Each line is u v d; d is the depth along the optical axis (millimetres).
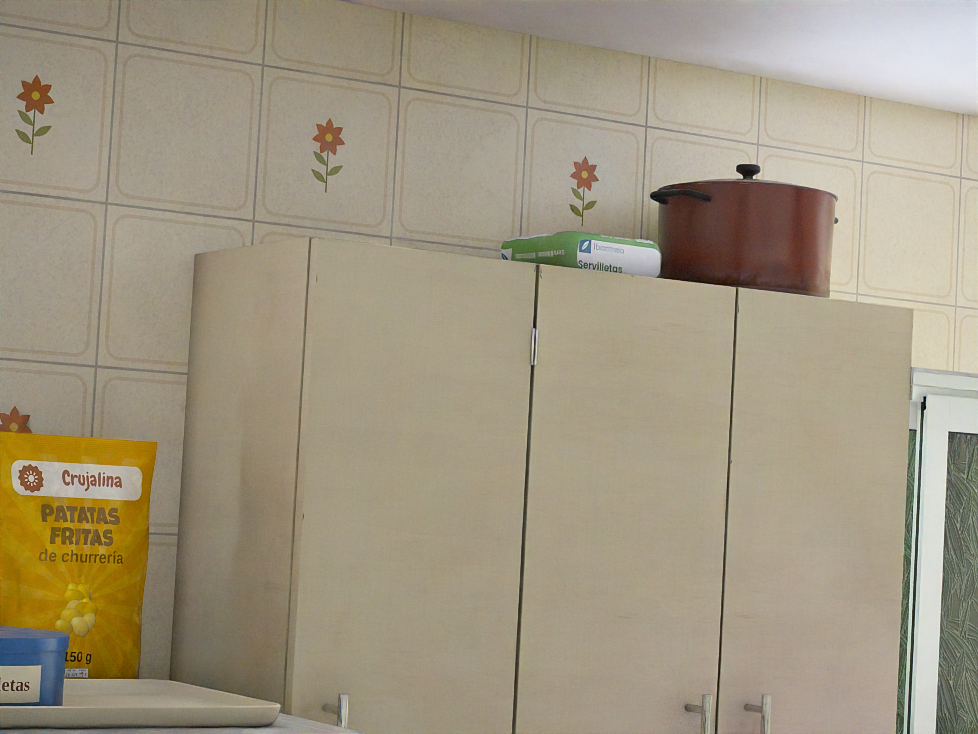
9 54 2758
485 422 2711
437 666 2669
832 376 2991
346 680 2606
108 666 2609
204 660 2764
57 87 2789
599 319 2800
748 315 2921
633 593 2817
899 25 2963
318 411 2596
